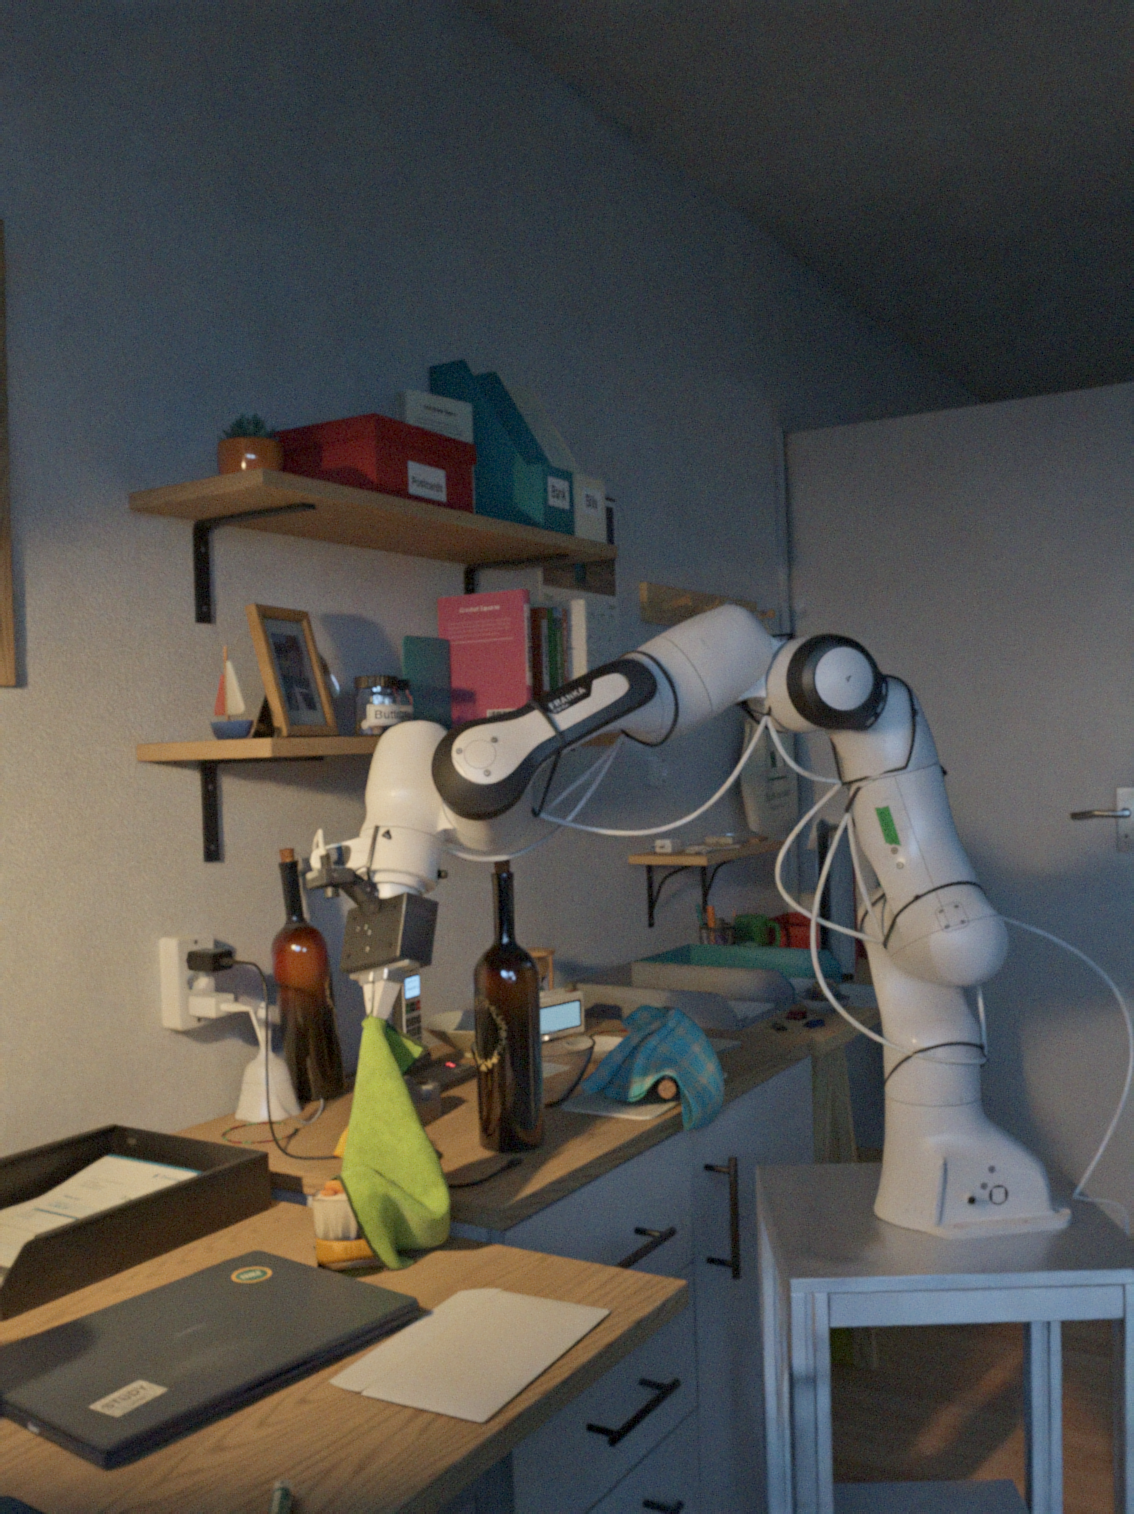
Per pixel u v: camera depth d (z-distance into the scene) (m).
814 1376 1.416
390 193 2.197
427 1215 1.297
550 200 2.623
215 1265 1.273
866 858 3.502
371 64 2.161
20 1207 1.467
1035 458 3.257
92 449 1.677
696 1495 1.791
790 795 3.366
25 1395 1.012
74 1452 0.955
